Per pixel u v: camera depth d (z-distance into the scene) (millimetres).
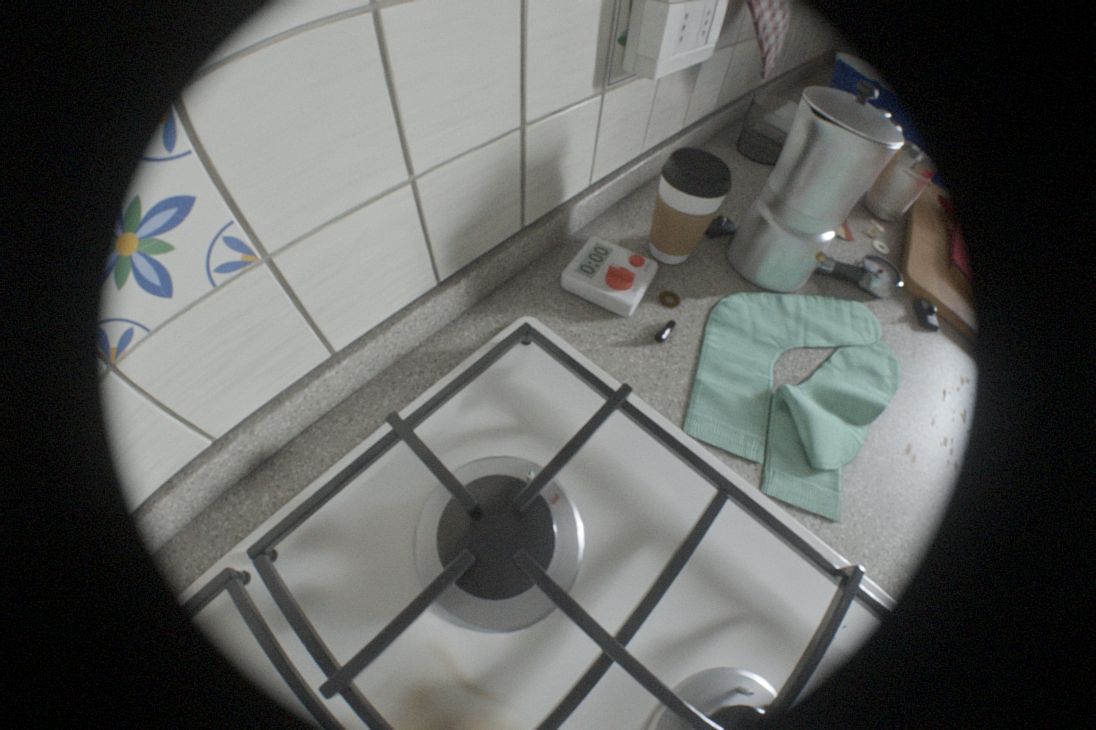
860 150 258
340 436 293
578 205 403
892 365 342
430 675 206
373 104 193
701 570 243
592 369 329
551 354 312
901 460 291
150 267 153
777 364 343
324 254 227
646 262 383
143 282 154
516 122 277
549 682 207
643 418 279
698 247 428
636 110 386
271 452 278
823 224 324
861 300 394
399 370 328
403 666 208
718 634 221
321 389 282
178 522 237
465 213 298
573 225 420
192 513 245
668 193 343
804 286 401
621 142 403
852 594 195
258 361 234
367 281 265
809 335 360
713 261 416
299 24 141
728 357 343
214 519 251
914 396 327
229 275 188
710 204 334
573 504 266
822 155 281
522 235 370
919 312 382
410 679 204
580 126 335
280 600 204
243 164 162
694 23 299
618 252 390
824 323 370
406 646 214
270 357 240
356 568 238
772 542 253
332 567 237
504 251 357
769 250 364
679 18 278
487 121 257
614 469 281
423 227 279
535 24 232
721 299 385
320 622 218
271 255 205
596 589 237
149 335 172
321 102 172
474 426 297
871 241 456
